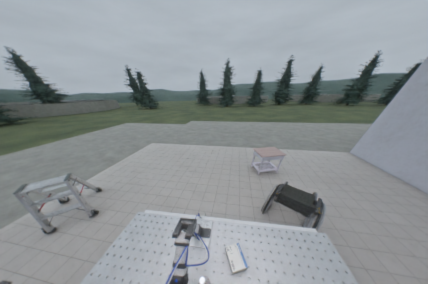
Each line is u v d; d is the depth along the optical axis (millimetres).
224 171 2721
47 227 1504
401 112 2431
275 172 2651
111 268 731
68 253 1348
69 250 1374
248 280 673
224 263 743
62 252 1358
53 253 1351
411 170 2230
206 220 998
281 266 725
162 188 2261
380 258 1257
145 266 736
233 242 847
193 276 692
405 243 1376
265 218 1682
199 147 3980
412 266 1196
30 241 1468
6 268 1239
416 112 2227
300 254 777
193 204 1919
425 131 2103
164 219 1013
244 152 3581
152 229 939
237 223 970
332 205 1854
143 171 2779
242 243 840
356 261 1239
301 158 3193
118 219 1709
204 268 723
